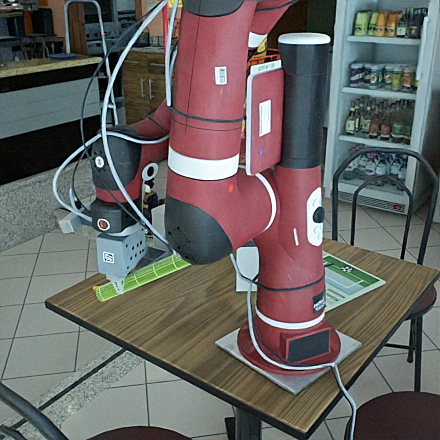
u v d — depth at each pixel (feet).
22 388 7.555
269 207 3.133
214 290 4.400
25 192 11.489
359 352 3.663
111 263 3.406
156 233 3.007
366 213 12.009
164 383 6.963
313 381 3.388
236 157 2.691
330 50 17.516
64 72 11.632
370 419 4.344
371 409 4.446
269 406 3.202
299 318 3.380
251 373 3.471
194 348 3.708
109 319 4.028
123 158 3.113
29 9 18.067
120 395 6.765
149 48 15.471
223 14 2.308
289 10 16.101
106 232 3.246
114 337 3.861
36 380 7.705
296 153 3.051
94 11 20.760
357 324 3.961
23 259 11.051
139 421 6.365
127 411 6.513
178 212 2.752
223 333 3.864
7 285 10.110
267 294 3.407
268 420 3.168
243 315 4.071
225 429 6.248
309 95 2.923
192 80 2.453
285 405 3.209
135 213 3.335
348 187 12.117
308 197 3.156
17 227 11.527
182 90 2.502
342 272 4.615
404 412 4.411
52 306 4.244
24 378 7.745
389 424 4.293
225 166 2.642
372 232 11.106
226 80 2.433
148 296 4.319
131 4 23.613
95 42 19.914
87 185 12.858
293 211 3.185
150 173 3.397
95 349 8.348
